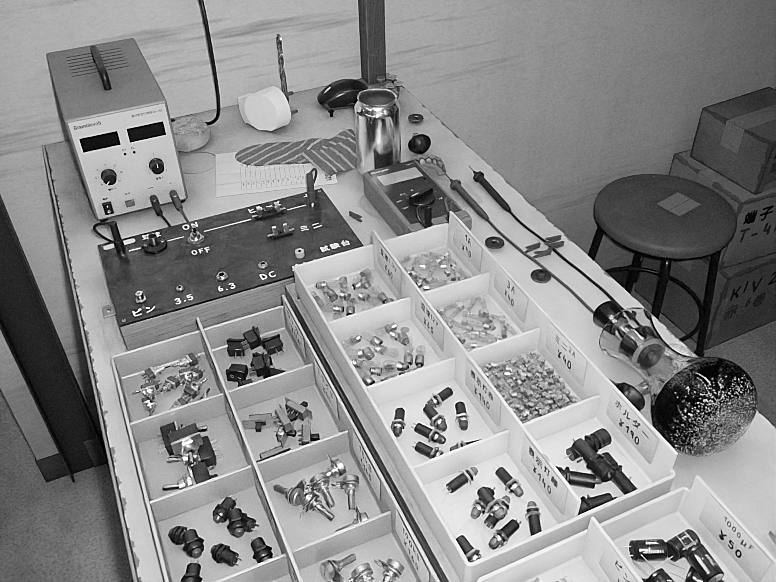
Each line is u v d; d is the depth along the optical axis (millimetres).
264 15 1273
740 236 1764
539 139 1693
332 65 1379
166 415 756
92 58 1108
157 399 807
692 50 1728
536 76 1586
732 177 1753
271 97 1220
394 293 848
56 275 1395
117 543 1559
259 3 1258
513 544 576
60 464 1663
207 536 681
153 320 855
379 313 797
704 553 567
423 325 787
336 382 766
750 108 1757
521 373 741
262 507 703
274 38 1304
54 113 1225
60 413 1580
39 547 1556
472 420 712
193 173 1163
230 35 1269
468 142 1614
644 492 614
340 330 788
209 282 894
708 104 1856
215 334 851
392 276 835
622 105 1738
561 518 616
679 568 594
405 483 659
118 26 1188
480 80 1533
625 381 817
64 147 1234
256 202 1099
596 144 1776
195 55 1265
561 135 1713
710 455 741
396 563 638
